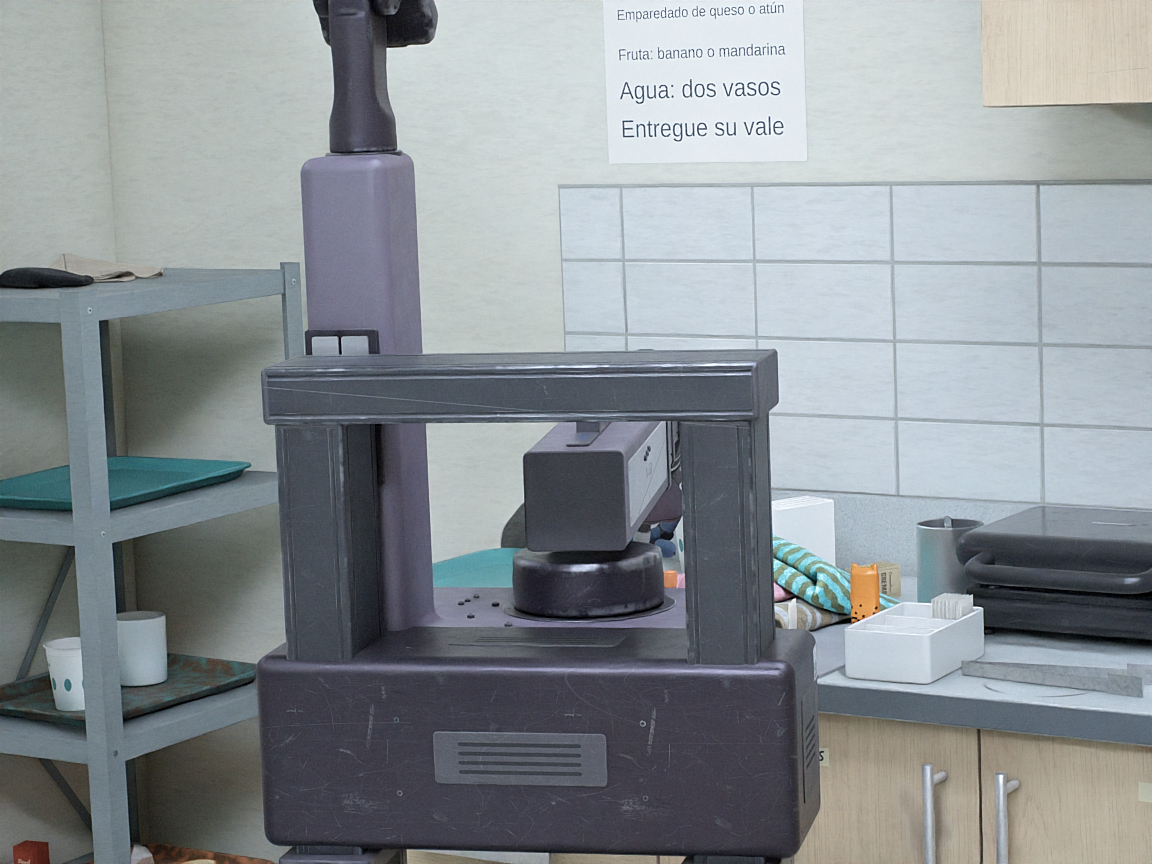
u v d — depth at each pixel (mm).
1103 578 3109
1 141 4104
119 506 3826
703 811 2386
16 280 3883
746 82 3708
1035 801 2982
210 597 4313
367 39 2527
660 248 3804
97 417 3705
